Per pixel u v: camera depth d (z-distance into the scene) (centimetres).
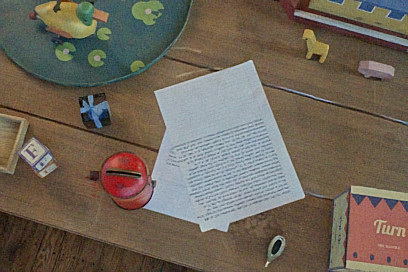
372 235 89.2
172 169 104.5
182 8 113.8
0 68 109.5
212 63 111.0
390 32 110.1
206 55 111.4
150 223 101.7
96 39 111.3
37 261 172.9
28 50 110.2
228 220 102.1
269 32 113.2
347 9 107.6
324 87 110.2
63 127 106.4
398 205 90.7
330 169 105.5
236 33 113.0
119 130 106.6
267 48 112.2
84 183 103.5
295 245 101.3
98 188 103.3
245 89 109.4
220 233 101.5
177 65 110.7
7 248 173.8
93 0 113.8
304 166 105.5
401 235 89.3
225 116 107.7
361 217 90.0
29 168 104.0
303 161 105.8
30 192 102.7
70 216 101.7
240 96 109.0
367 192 91.2
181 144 105.9
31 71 107.3
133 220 101.8
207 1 114.9
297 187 104.2
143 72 110.1
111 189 90.3
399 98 110.0
